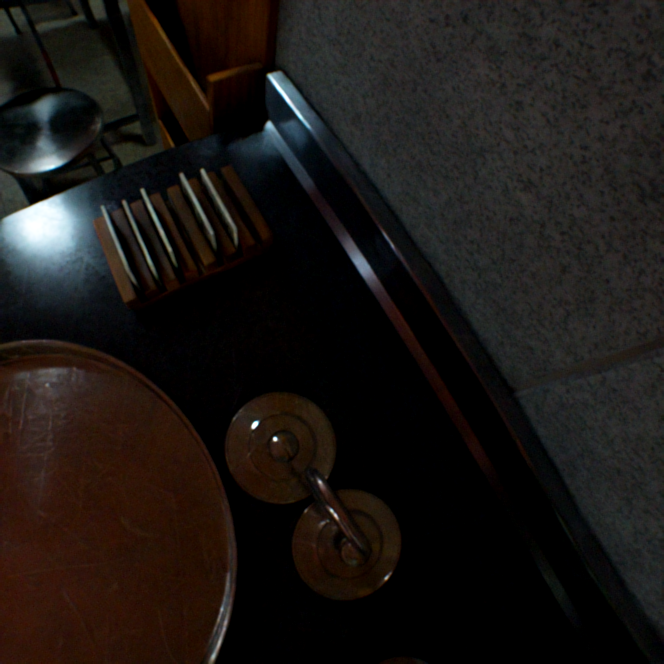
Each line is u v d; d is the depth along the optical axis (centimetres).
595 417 22.7
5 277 31.2
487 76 18.8
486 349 30.3
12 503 25.8
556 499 26.8
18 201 127.6
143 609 25.2
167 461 29.0
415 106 24.6
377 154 31.0
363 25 24.5
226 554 27.5
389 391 33.7
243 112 42.0
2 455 26.7
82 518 26.4
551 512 27.1
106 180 36.0
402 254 31.3
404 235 31.9
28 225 33.2
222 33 42.5
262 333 33.6
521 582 30.0
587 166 16.5
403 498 31.0
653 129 13.4
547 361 24.7
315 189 38.5
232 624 25.9
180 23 54.2
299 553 23.0
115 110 147.3
